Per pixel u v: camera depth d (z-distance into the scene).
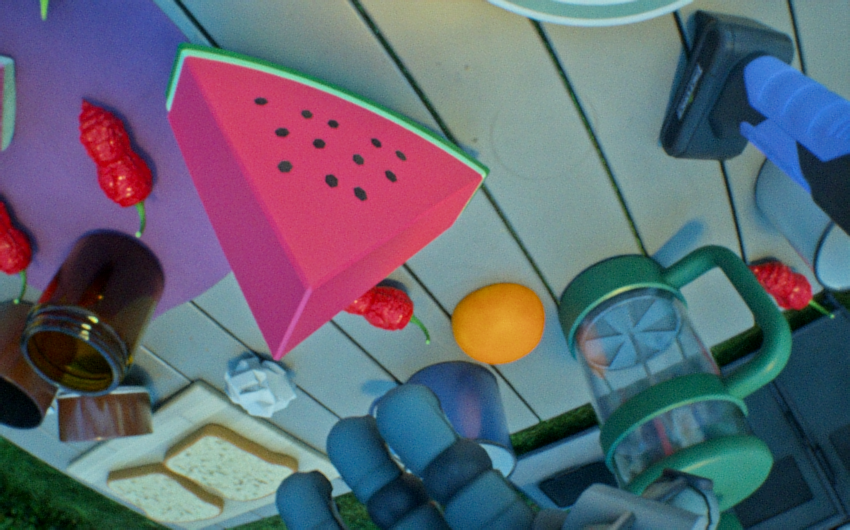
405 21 0.258
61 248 0.329
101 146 0.258
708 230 0.361
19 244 0.301
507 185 0.327
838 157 0.174
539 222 0.347
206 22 0.248
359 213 0.188
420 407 0.099
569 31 0.266
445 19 0.259
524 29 0.264
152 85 0.266
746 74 0.230
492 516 0.086
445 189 0.237
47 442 0.488
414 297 0.382
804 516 1.068
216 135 0.190
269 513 0.598
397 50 0.268
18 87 0.253
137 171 0.275
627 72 0.282
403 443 0.097
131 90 0.266
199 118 0.203
